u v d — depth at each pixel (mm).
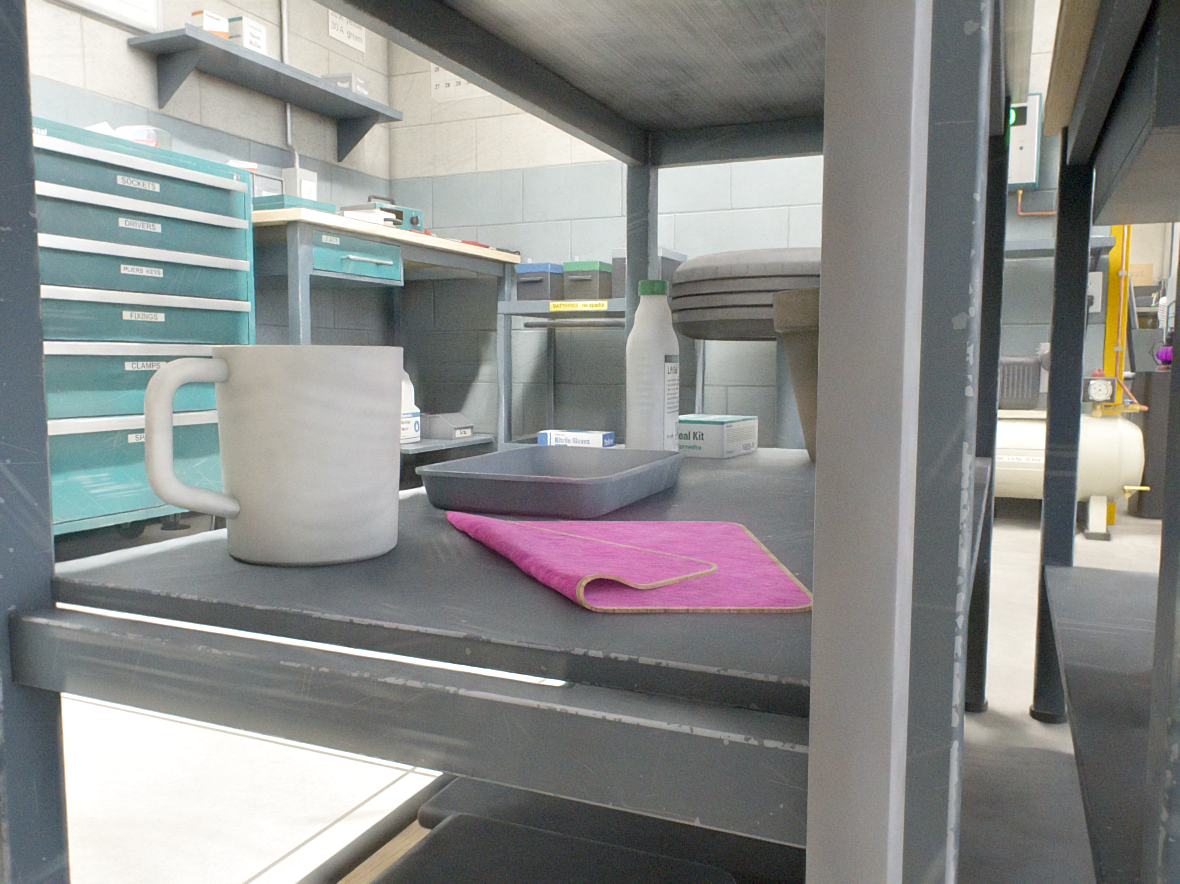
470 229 3622
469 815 734
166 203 2141
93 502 2000
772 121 1357
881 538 249
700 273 2556
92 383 1987
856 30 240
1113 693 762
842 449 251
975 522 749
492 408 3649
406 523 735
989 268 1250
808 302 1103
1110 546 2489
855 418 249
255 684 457
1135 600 1062
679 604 484
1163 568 314
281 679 450
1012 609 1849
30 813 546
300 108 3270
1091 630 942
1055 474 1239
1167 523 311
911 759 326
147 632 494
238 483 579
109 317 2018
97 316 1991
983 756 1157
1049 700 1265
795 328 1129
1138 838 530
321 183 3385
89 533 2580
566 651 417
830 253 248
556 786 394
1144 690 770
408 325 3774
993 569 2207
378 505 600
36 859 551
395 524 626
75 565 581
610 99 1249
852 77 242
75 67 2486
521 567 557
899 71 236
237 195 2336
